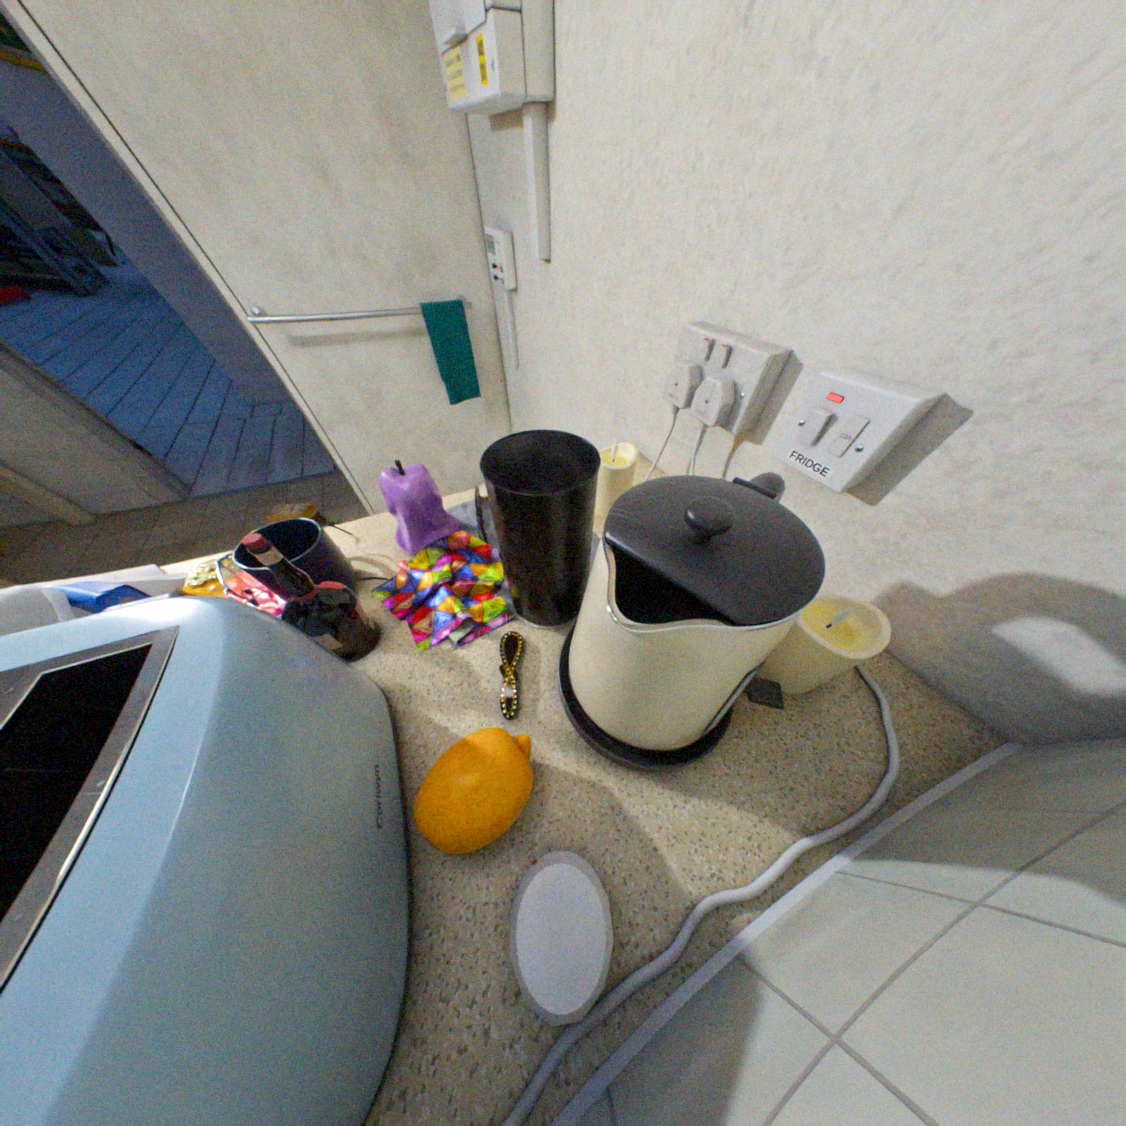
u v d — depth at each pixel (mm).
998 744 313
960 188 250
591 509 278
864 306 297
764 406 394
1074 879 173
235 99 760
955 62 247
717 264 396
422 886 252
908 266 273
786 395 370
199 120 761
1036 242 233
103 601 295
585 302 649
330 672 241
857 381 291
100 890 118
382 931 202
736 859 259
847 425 303
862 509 342
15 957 112
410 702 338
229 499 2050
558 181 614
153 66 726
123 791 134
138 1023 108
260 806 150
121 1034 105
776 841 266
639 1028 214
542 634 387
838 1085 140
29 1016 106
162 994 112
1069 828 201
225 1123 121
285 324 962
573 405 838
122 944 111
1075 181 223
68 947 112
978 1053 130
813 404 322
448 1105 204
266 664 185
